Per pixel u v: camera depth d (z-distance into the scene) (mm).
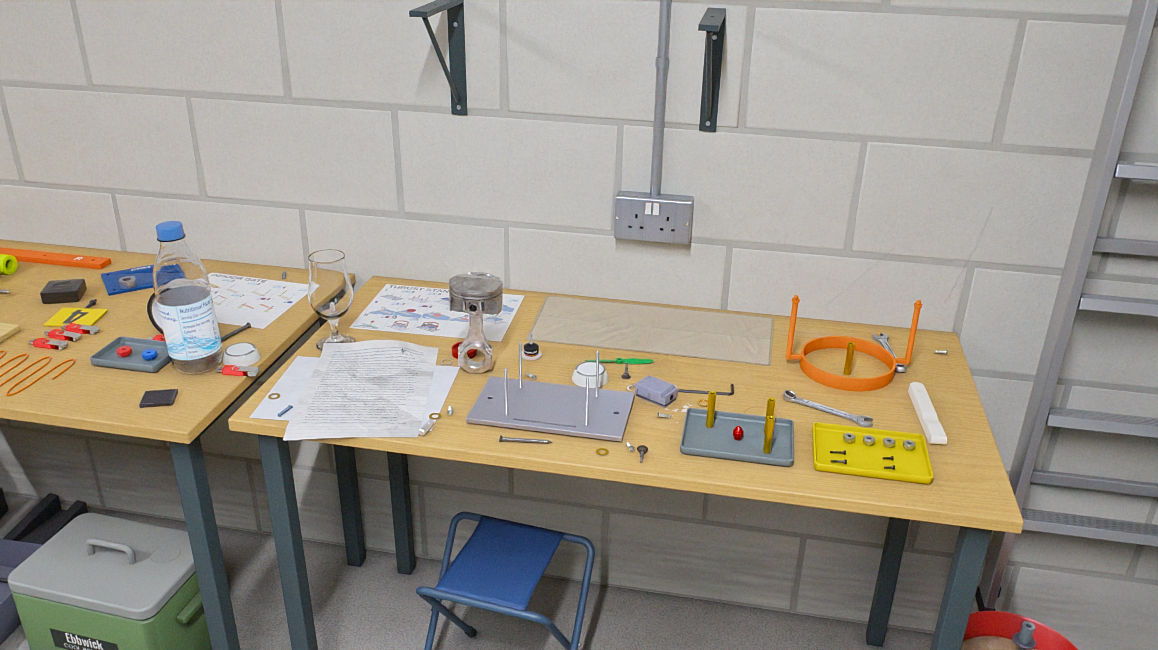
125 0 1878
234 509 2419
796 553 2133
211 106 1940
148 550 1976
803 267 1838
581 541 1900
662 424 1515
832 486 1371
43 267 2045
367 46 1820
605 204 1863
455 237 1960
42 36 1948
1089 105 1612
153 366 1629
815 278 1843
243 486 2378
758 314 1889
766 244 1834
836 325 1849
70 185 2094
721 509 2120
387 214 1969
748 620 2182
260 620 2156
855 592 2146
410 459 2235
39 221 2151
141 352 1698
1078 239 1628
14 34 1959
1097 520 1878
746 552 2159
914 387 1602
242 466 2350
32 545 2245
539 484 2190
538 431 1491
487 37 1767
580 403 1546
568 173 1851
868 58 1650
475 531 1915
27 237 2177
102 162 2050
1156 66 1565
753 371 1677
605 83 1759
